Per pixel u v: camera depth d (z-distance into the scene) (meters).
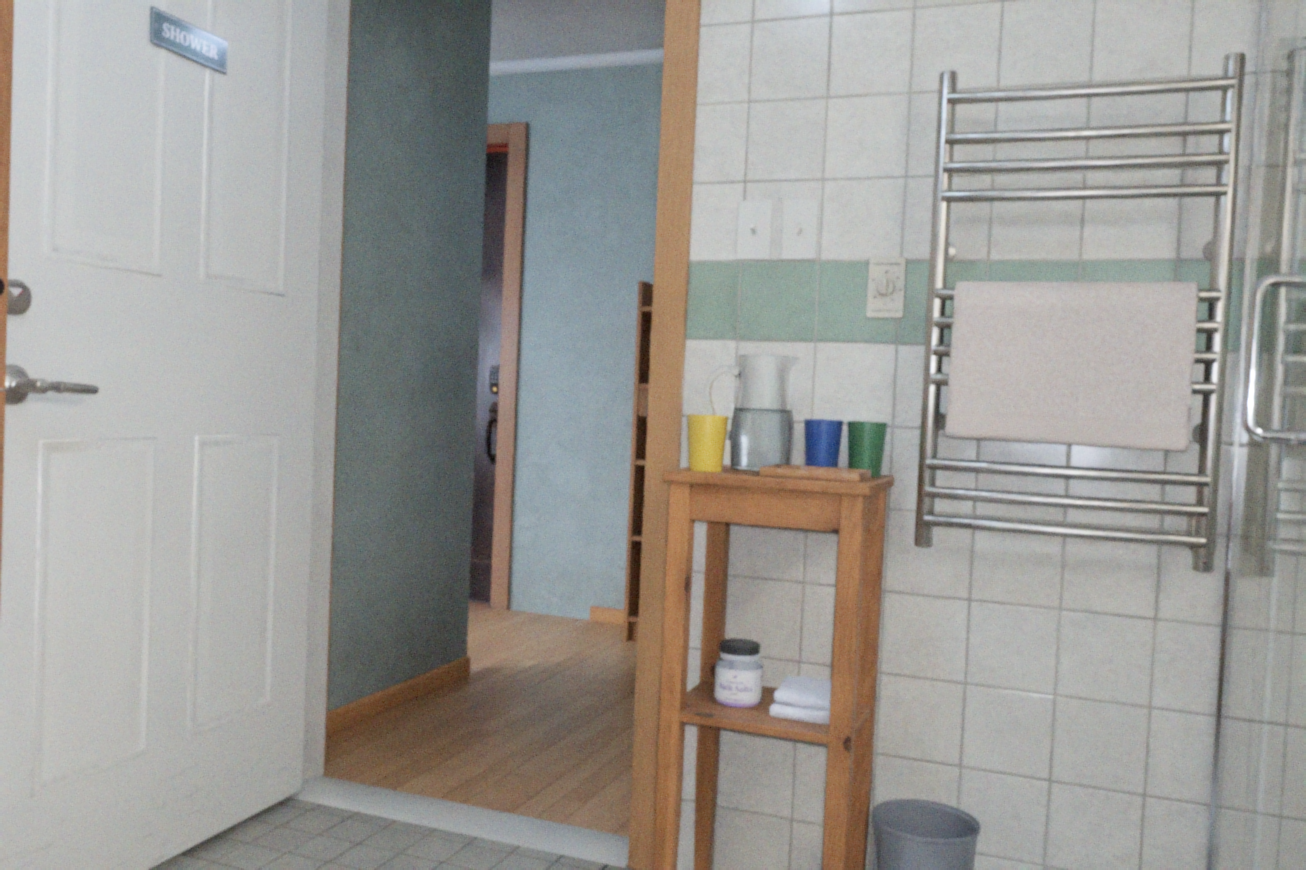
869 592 2.003
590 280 4.647
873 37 2.036
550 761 2.856
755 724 1.857
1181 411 1.759
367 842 2.299
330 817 2.422
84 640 1.903
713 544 2.109
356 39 2.954
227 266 2.194
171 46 2.014
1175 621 1.873
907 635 2.034
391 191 3.144
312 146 2.435
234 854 2.212
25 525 1.781
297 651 2.482
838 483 1.784
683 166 2.156
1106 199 1.898
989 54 1.963
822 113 2.073
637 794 2.216
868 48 2.040
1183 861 1.874
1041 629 1.949
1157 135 1.782
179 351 2.085
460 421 3.574
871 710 2.006
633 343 4.582
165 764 2.108
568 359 4.691
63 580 1.854
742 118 2.129
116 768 1.992
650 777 2.205
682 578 1.895
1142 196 1.791
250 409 2.286
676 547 1.898
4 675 1.758
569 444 4.696
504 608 4.805
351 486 3.042
